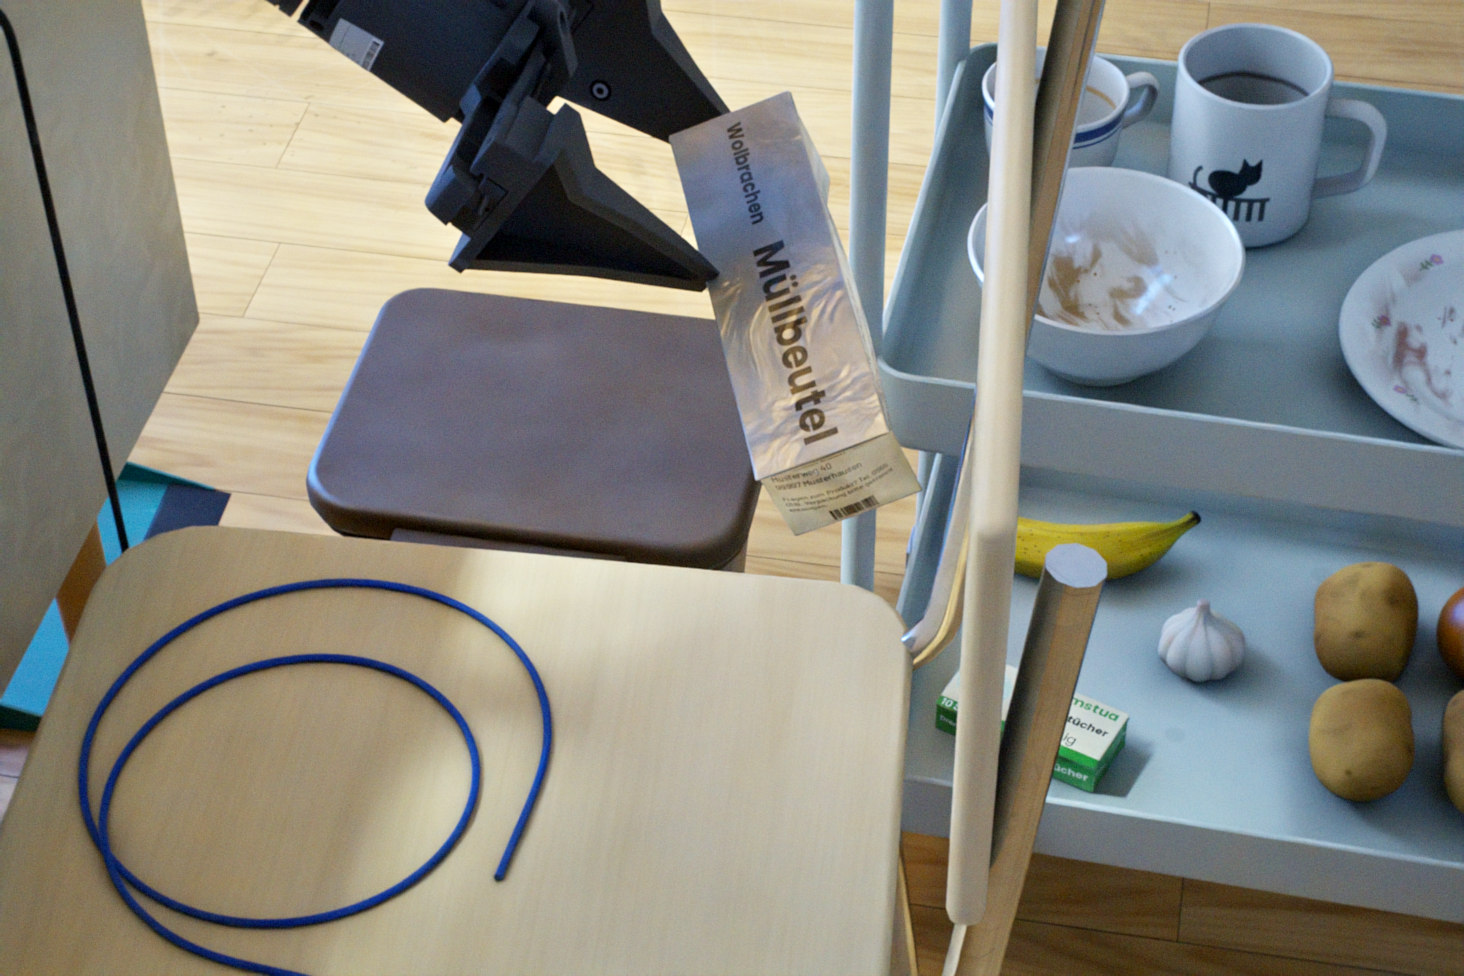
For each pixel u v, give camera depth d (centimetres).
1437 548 176.0
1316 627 167.2
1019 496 180.3
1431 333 144.9
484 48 88.8
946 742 164.7
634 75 96.1
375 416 168.3
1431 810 160.5
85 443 136.1
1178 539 177.3
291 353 210.3
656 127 97.0
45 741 120.6
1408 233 152.3
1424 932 168.9
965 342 145.7
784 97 94.0
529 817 117.1
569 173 86.4
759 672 123.2
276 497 198.5
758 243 91.2
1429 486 133.8
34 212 126.6
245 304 214.7
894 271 217.1
